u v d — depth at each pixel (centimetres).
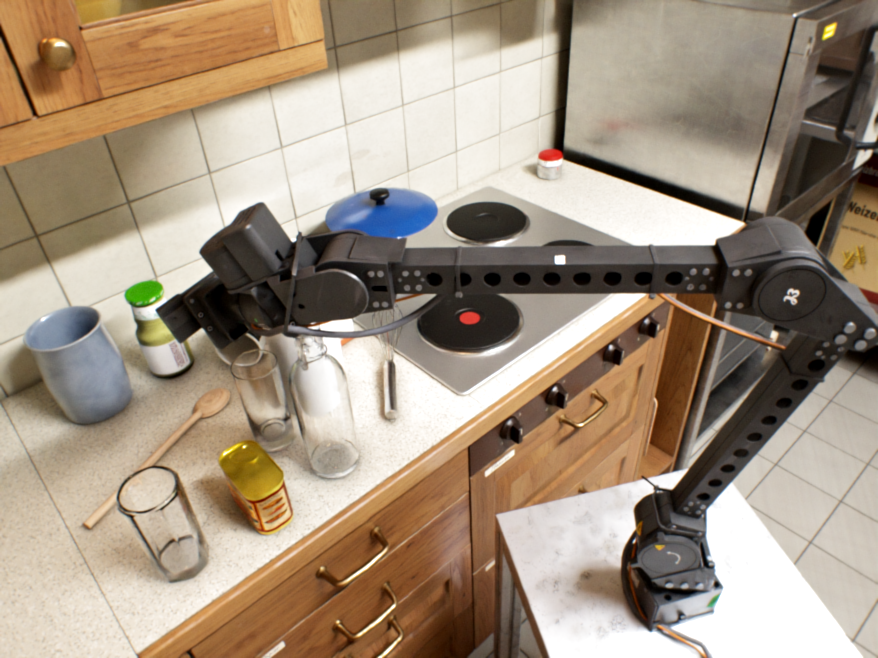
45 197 101.7
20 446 101.2
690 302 162.3
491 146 166.3
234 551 84.5
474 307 121.3
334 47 124.5
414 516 106.0
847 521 187.4
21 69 64.7
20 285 104.9
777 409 66.5
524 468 126.8
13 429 104.3
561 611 91.1
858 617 164.8
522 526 102.4
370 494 90.7
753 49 129.0
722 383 211.5
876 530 184.4
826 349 61.2
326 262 59.3
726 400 205.4
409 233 118.1
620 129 161.0
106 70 70.1
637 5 142.9
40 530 88.5
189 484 93.7
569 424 126.1
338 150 135.4
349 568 99.8
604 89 159.2
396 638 113.3
